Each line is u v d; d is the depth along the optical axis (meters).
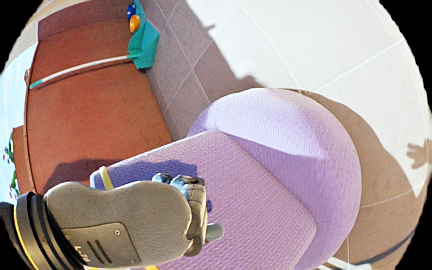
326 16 0.232
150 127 0.960
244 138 0.322
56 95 0.679
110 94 0.879
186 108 0.784
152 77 0.980
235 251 0.185
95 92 0.830
